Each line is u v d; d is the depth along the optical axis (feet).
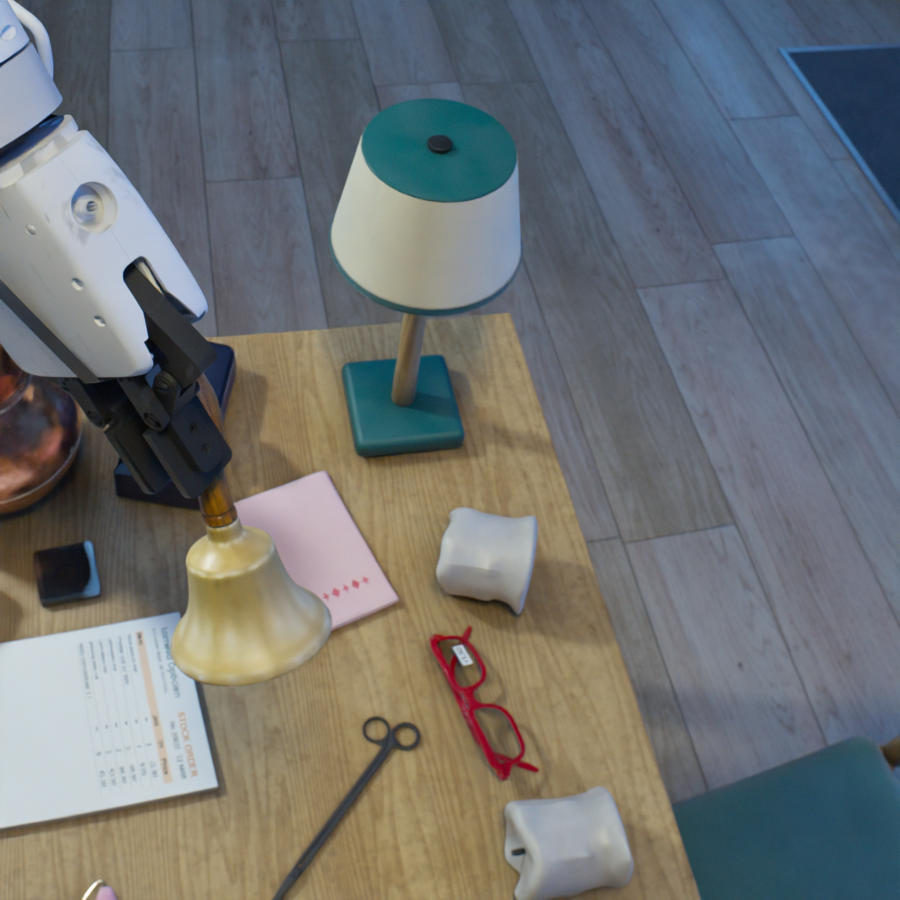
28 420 2.823
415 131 2.795
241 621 1.677
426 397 3.382
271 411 3.394
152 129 8.106
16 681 2.617
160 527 3.045
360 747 2.587
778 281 7.316
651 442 6.252
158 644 2.741
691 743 4.851
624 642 5.267
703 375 6.658
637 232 7.611
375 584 2.929
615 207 7.794
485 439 3.364
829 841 3.170
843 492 6.014
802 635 5.307
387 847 2.390
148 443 1.589
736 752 4.811
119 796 2.414
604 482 6.024
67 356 1.538
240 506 3.093
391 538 3.075
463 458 3.305
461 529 2.859
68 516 3.043
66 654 2.692
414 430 3.283
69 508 3.064
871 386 6.634
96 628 2.759
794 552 5.700
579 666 2.791
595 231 7.595
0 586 2.849
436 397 3.385
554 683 2.750
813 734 4.879
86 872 2.281
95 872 2.283
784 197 7.985
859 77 9.212
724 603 5.452
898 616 5.390
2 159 1.507
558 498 3.210
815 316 7.082
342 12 9.436
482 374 3.562
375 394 3.379
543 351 6.746
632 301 7.110
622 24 9.599
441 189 2.637
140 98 8.371
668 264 7.387
